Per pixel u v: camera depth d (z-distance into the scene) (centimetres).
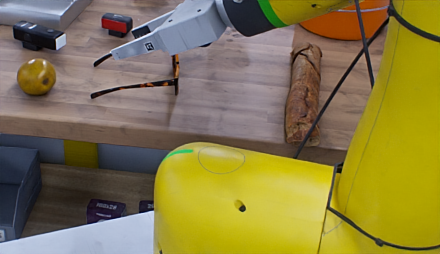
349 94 125.5
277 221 67.9
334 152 111.1
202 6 98.5
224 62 133.1
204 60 133.3
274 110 119.3
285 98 122.9
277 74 130.3
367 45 77.1
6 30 139.2
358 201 64.0
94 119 113.6
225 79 127.5
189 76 127.6
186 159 71.8
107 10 150.2
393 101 57.4
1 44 133.9
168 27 97.8
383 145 59.6
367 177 62.1
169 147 113.7
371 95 61.2
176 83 117.1
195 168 70.9
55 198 187.0
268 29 96.9
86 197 188.1
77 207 184.4
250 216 68.4
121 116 114.8
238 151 73.7
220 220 68.9
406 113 56.8
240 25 95.9
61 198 187.1
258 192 69.1
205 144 74.6
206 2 99.5
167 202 70.9
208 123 114.6
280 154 112.3
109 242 97.2
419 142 57.4
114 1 154.5
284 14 92.8
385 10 143.4
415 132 57.2
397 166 59.4
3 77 123.3
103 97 119.6
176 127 113.0
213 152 72.8
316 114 113.3
